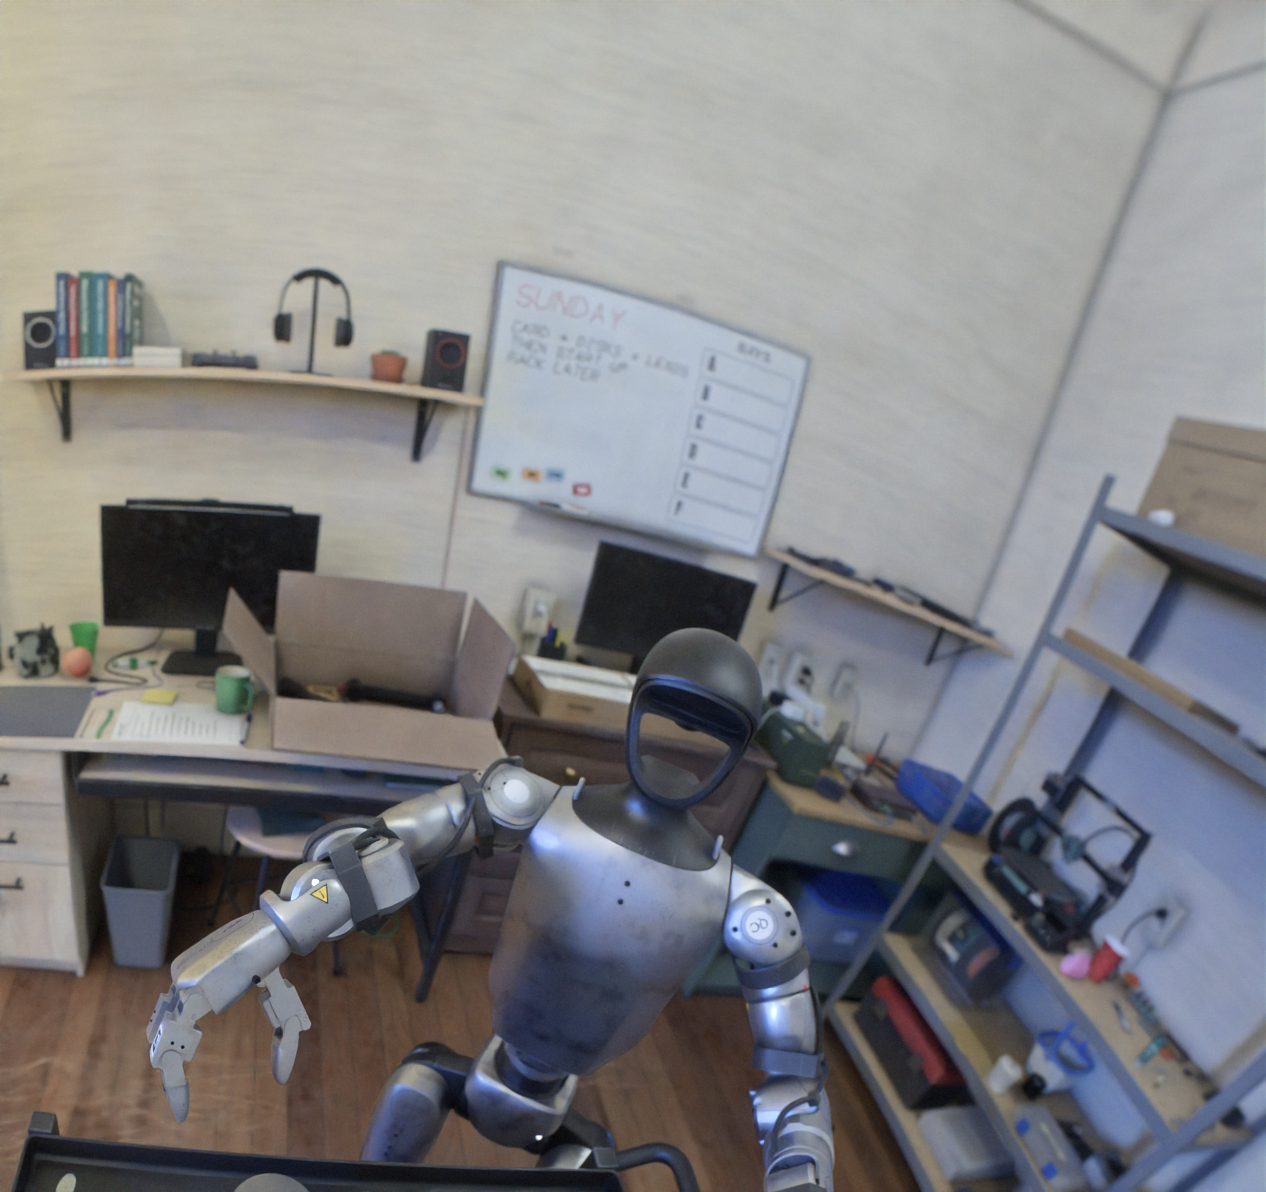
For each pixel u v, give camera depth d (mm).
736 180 965
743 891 584
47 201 1244
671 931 608
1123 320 740
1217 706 781
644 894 611
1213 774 814
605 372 1392
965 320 990
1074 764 1226
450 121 1030
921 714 1819
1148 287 648
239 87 1027
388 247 1278
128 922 1987
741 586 1582
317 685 1778
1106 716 1100
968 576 1470
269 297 1398
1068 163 614
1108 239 683
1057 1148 1059
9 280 1387
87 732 1580
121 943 2047
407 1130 958
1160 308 642
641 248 1156
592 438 1517
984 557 1412
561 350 1378
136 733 1579
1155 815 988
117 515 1629
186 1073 1837
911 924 1915
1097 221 668
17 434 1671
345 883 522
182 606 1781
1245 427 475
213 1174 738
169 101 1060
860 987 2031
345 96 1021
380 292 1360
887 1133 1669
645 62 823
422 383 1443
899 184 826
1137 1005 997
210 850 2535
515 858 1924
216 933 559
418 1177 725
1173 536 648
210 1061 1868
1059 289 823
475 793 665
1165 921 954
